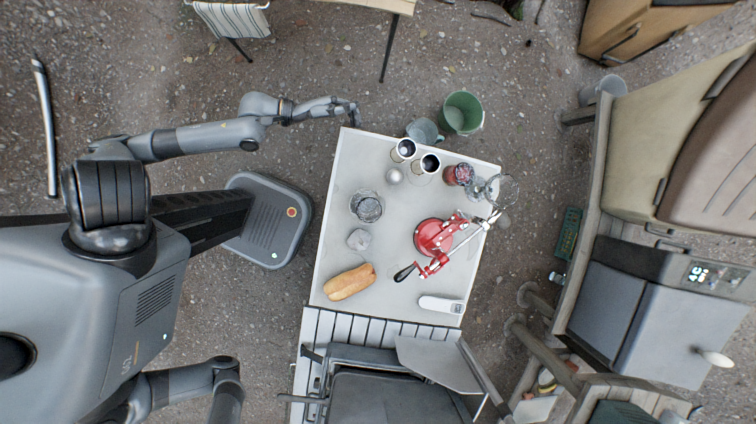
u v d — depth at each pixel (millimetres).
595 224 1172
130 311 312
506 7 1310
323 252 711
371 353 719
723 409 1980
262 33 853
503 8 1331
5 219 316
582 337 1104
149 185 313
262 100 508
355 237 664
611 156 1071
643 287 841
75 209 234
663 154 820
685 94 805
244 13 694
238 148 507
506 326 1668
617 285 962
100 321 262
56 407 268
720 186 743
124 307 295
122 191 268
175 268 420
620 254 976
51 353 250
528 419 1436
